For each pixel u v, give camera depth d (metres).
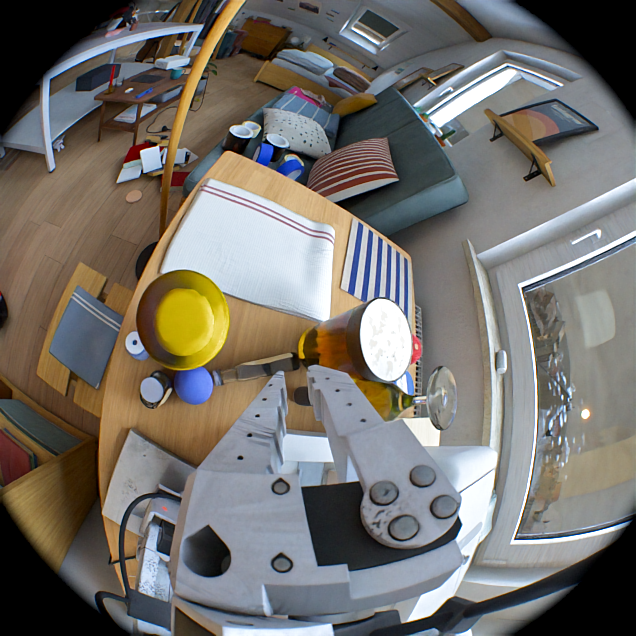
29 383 0.343
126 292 0.456
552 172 0.356
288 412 0.334
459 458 0.114
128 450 0.177
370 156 0.733
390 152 0.829
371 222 0.799
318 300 0.404
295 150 0.967
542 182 0.399
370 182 0.728
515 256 0.565
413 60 1.576
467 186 0.693
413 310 0.591
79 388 0.316
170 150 0.382
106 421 0.181
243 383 0.310
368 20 1.133
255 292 0.354
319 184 0.819
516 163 0.488
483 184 0.625
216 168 0.373
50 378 0.258
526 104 0.377
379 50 1.906
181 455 0.229
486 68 0.609
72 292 0.349
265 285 0.366
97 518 0.275
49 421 0.350
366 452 0.050
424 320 0.738
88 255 0.677
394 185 0.727
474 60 0.621
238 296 0.338
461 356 0.579
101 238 0.730
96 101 0.443
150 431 0.216
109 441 0.174
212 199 0.346
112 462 0.165
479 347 0.537
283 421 0.089
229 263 0.340
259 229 0.387
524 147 0.395
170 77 0.649
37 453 0.148
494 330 0.534
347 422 0.072
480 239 0.613
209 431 0.262
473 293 0.600
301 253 0.424
